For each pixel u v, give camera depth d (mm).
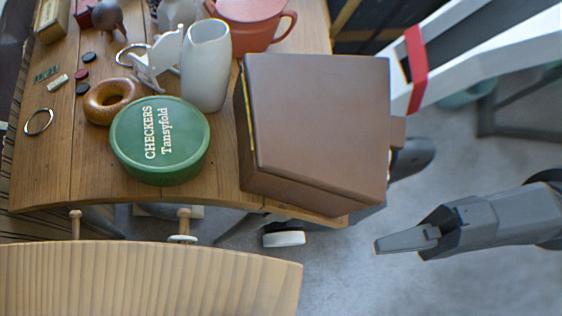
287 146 82
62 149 269
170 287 154
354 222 270
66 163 272
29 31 181
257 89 74
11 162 328
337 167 60
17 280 233
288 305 105
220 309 137
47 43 205
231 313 132
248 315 125
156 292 161
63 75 218
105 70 191
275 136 85
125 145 183
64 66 216
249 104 88
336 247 410
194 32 64
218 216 714
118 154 190
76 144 256
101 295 186
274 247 604
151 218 871
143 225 897
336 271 430
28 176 311
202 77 98
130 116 168
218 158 171
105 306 186
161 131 159
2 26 132
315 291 515
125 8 117
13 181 329
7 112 253
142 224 898
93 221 583
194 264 141
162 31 107
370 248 297
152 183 213
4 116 252
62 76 219
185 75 109
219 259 130
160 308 162
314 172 75
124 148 185
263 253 641
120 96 200
